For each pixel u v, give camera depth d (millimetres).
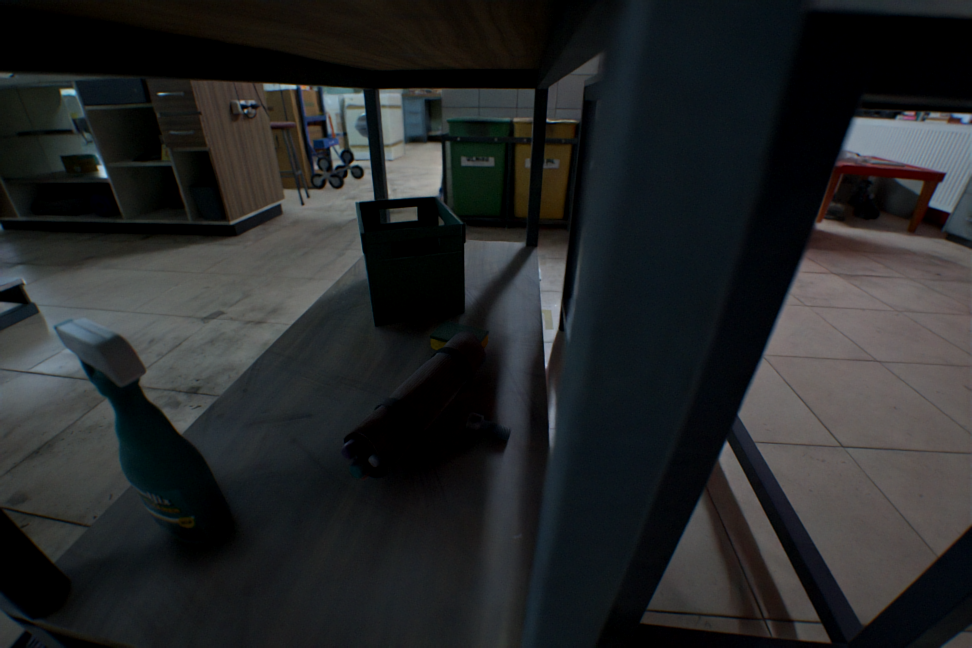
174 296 1631
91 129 2094
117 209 2417
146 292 1664
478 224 2584
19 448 883
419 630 354
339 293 996
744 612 606
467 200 2466
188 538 409
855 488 807
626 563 176
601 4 149
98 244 2251
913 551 680
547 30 481
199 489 394
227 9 351
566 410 151
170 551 411
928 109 410
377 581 393
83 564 393
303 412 615
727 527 740
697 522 752
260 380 683
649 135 93
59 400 1039
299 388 666
